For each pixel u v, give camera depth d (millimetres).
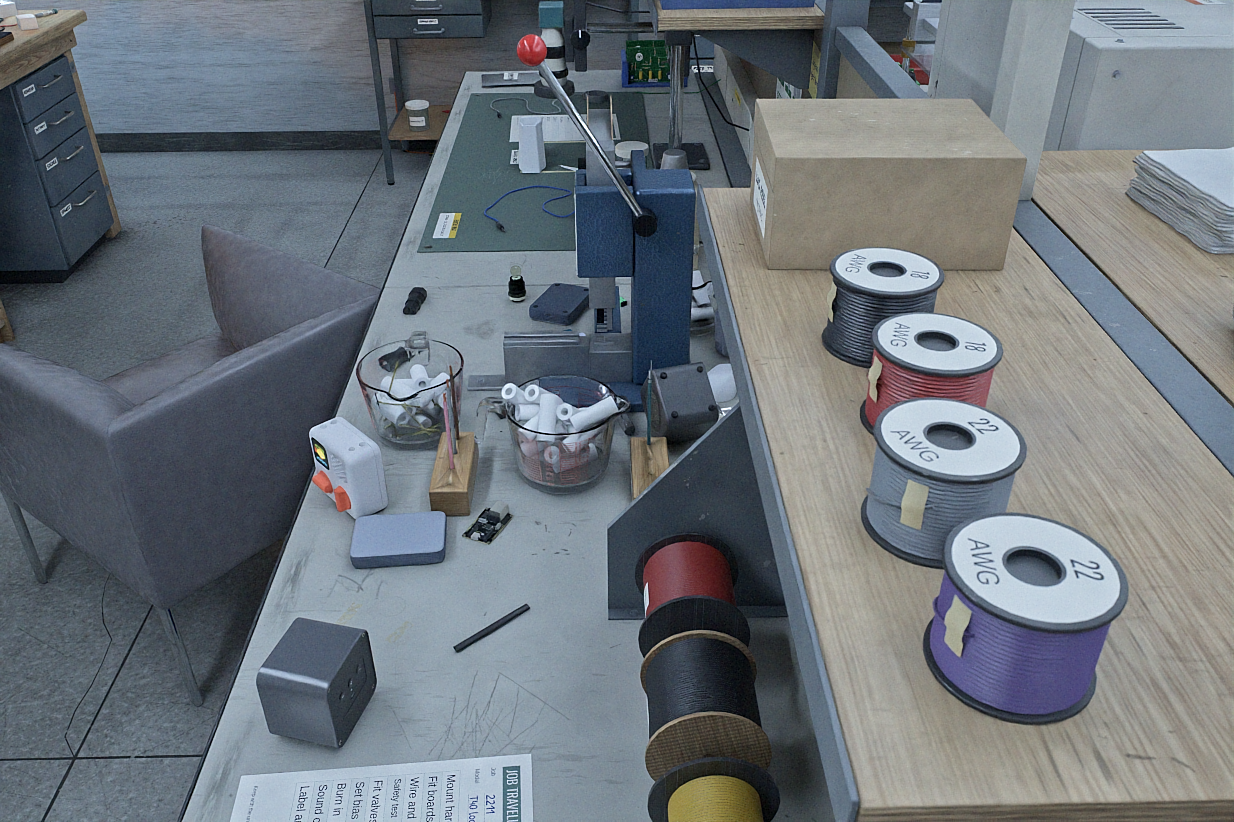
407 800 966
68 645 2364
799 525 585
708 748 896
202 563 2060
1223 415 680
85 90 5096
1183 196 930
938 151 826
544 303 1783
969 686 474
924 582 545
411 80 5101
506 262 1978
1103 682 486
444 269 1953
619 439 1470
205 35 4966
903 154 821
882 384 643
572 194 2269
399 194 4748
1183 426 668
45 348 3541
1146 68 1119
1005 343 762
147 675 2286
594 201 1394
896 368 628
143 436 1864
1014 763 447
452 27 4444
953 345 646
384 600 1194
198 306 3802
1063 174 1061
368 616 1172
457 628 1156
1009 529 487
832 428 668
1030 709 463
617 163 1614
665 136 2614
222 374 1974
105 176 4276
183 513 1981
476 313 1800
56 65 3842
